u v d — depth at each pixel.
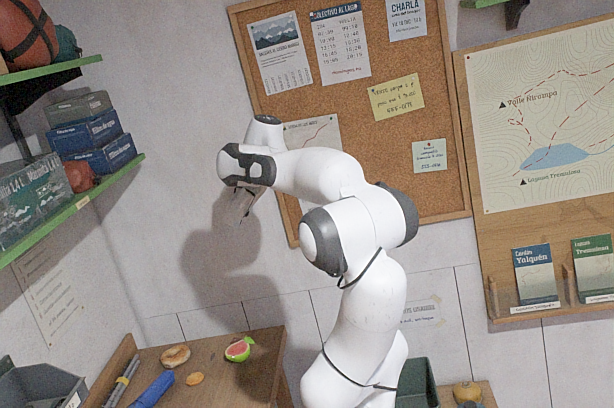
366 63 1.619
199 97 1.714
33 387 1.358
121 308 1.935
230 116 1.726
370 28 1.585
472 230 1.789
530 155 1.667
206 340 1.895
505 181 1.703
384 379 1.084
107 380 1.737
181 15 1.632
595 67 1.564
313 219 0.891
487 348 1.941
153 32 1.657
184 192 1.835
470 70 1.595
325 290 1.920
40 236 1.142
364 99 1.658
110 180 1.469
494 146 1.667
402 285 0.903
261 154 1.120
